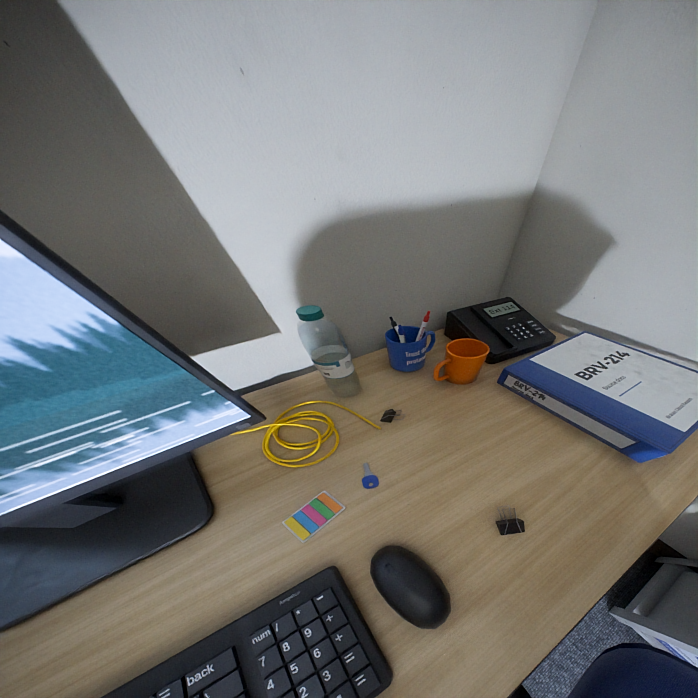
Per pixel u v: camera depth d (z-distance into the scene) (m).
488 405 0.451
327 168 0.305
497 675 0.223
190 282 0.325
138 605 0.261
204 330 0.379
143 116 0.217
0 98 0.183
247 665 0.218
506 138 0.383
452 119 0.330
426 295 0.556
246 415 0.269
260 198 0.296
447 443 0.396
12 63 0.176
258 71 0.229
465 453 0.383
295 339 0.473
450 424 0.422
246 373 0.477
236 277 0.346
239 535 0.307
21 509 0.210
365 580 0.273
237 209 0.293
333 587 0.254
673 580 0.768
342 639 0.227
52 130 0.202
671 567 0.791
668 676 0.253
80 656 0.236
